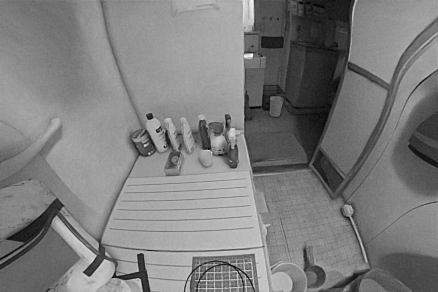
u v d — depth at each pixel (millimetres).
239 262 474
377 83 610
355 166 899
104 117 663
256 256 486
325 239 956
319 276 757
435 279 444
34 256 264
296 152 1623
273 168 1491
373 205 817
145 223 598
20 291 251
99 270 222
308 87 1988
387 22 430
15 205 147
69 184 443
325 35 1904
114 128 737
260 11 1789
